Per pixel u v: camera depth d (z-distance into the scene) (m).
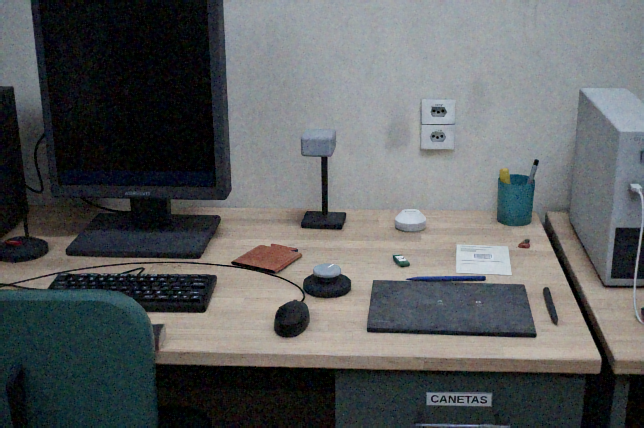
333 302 1.645
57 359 1.341
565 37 1.972
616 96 1.842
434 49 1.999
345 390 1.512
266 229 1.998
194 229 1.951
